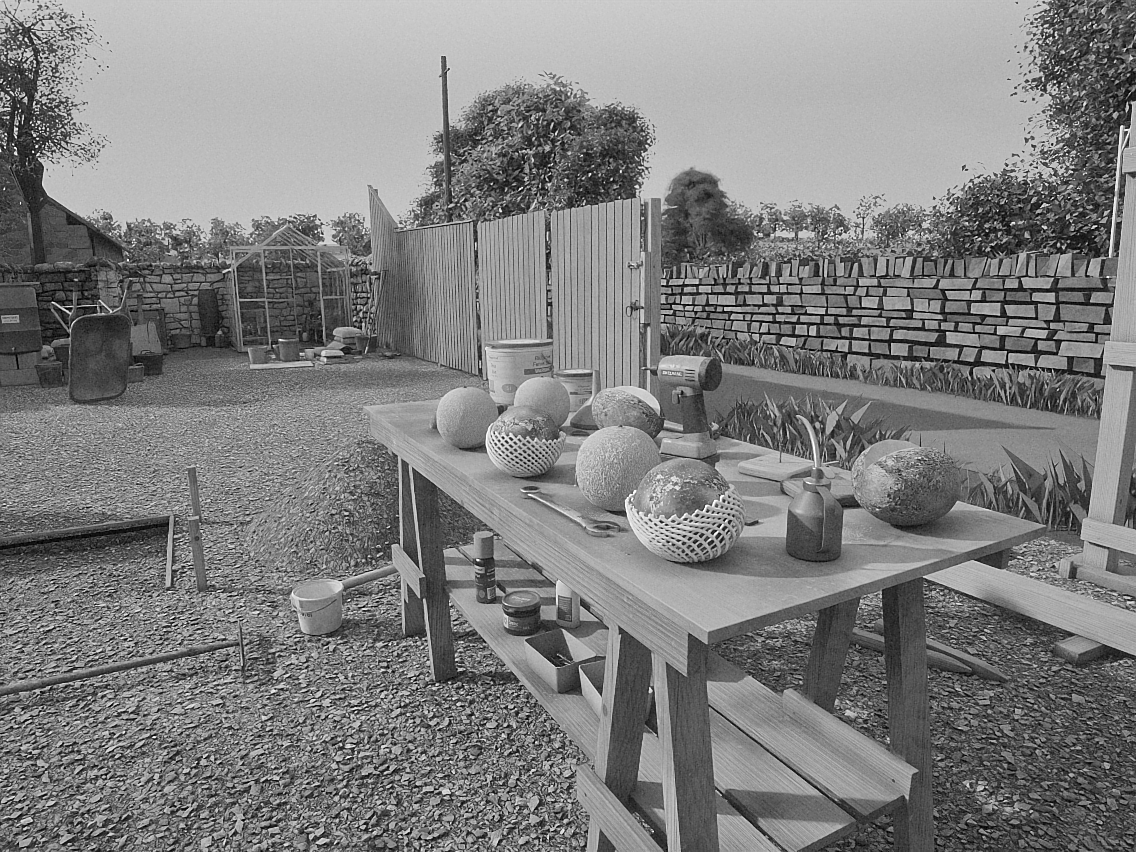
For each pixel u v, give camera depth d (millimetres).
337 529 3200
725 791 1293
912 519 1109
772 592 924
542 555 1240
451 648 2215
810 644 2392
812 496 1021
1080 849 1459
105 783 1725
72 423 6548
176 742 1889
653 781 1315
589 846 1326
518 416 1452
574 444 1785
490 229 8253
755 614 864
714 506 974
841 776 1312
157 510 3927
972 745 1833
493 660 2314
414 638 2480
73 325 7287
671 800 1054
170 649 2398
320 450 5333
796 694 1501
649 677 1204
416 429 1997
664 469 1018
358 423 6359
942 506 1104
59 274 11996
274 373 10103
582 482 1238
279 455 5183
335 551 3126
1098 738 1820
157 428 6234
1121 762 1733
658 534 986
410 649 2403
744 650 2361
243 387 8750
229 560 3191
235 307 13461
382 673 2258
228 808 1653
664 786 1067
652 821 1219
